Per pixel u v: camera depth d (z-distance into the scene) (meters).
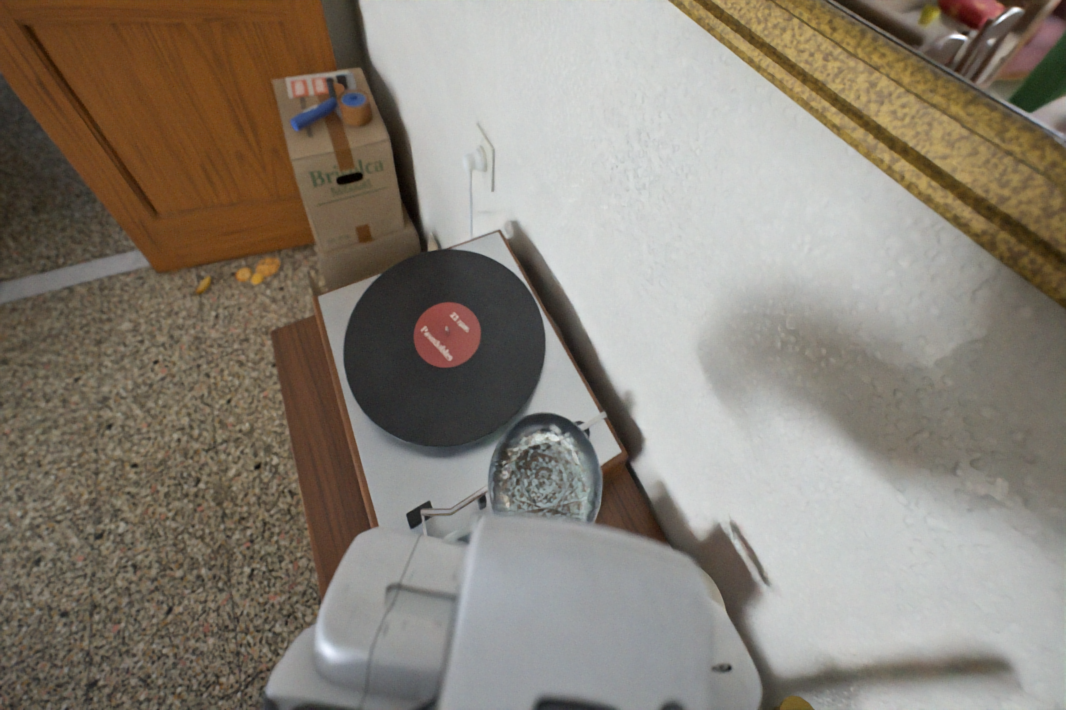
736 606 0.508
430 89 1.018
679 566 0.103
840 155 0.270
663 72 0.378
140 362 1.553
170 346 1.599
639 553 0.103
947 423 0.260
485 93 0.737
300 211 1.808
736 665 0.170
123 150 1.440
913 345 0.264
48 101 1.287
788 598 0.426
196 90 1.406
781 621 0.445
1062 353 0.211
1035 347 0.218
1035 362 0.220
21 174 1.939
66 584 1.198
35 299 1.632
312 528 0.547
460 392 0.565
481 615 0.094
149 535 1.279
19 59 1.208
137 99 1.366
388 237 1.393
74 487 1.322
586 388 0.615
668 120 0.388
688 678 0.095
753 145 0.321
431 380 0.568
